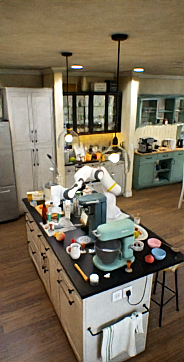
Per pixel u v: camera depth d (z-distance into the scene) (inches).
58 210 89.65
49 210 88.79
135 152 235.54
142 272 78.74
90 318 75.31
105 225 78.43
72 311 83.80
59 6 45.90
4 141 162.98
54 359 90.09
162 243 93.09
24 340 96.88
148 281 82.19
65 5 45.34
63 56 113.34
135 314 81.34
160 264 82.41
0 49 94.74
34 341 96.51
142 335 89.99
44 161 185.53
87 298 72.22
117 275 77.40
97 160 204.80
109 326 76.69
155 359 90.27
